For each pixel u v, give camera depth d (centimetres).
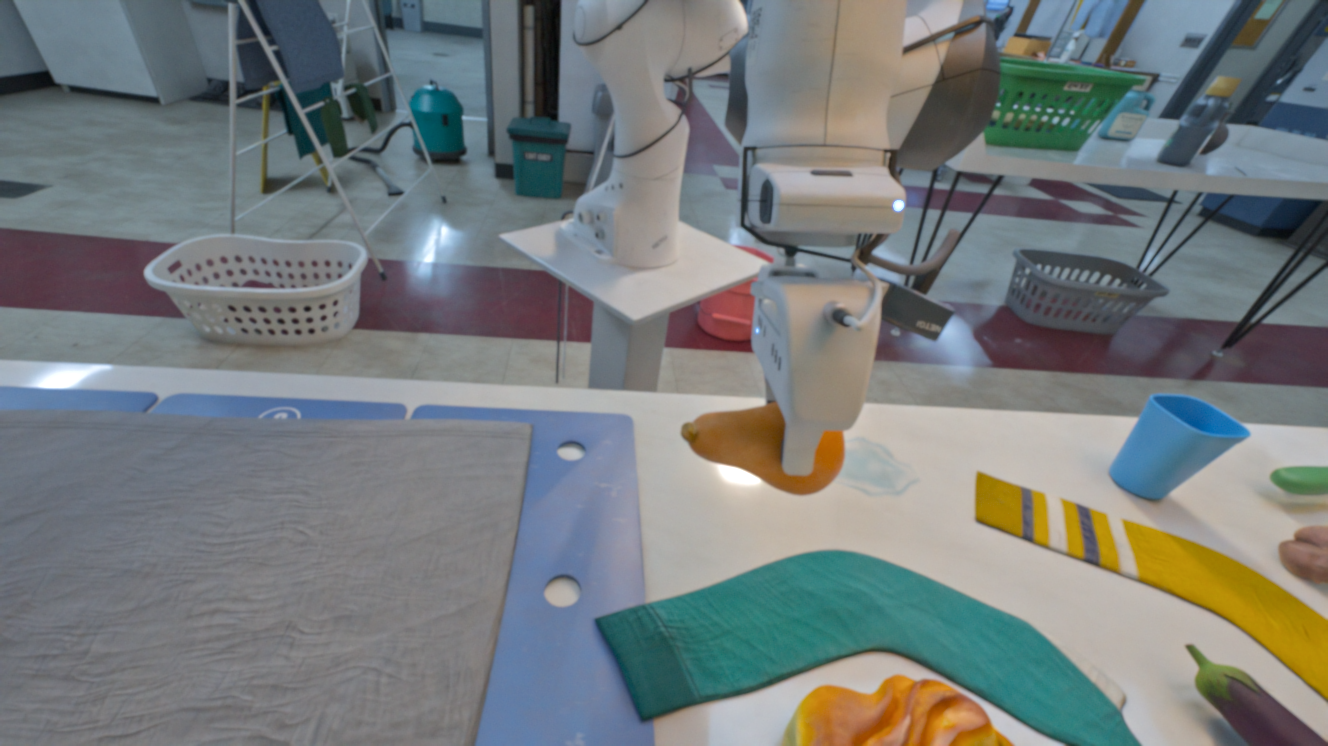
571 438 56.9
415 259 262.6
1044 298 297.0
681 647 40.1
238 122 403.9
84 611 37.6
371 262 255.4
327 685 35.3
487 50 373.3
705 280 91.0
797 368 28.4
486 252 277.0
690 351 224.7
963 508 55.7
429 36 888.2
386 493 47.9
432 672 36.7
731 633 41.7
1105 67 576.9
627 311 80.0
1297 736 37.4
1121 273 290.2
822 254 33.5
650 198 87.1
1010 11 686.9
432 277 250.3
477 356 205.8
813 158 31.0
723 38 77.5
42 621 37.0
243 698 34.3
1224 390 247.7
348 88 245.6
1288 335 302.7
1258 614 49.1
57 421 50.4
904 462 60.4
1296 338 300.5
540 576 43.8
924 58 36.5
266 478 47.8
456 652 37.9
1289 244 439.2
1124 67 596.7
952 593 46.9
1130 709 41.3
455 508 47.5
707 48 77.6
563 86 345.0
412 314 223.8
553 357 210.7
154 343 191.0
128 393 55.0
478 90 592.6
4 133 328.6
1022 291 283.2
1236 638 47.4
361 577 41.4
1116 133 256.5
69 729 32.5
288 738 32.9
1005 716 39.7
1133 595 49.6
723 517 51.4
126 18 382.6
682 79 80.9
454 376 194.8
